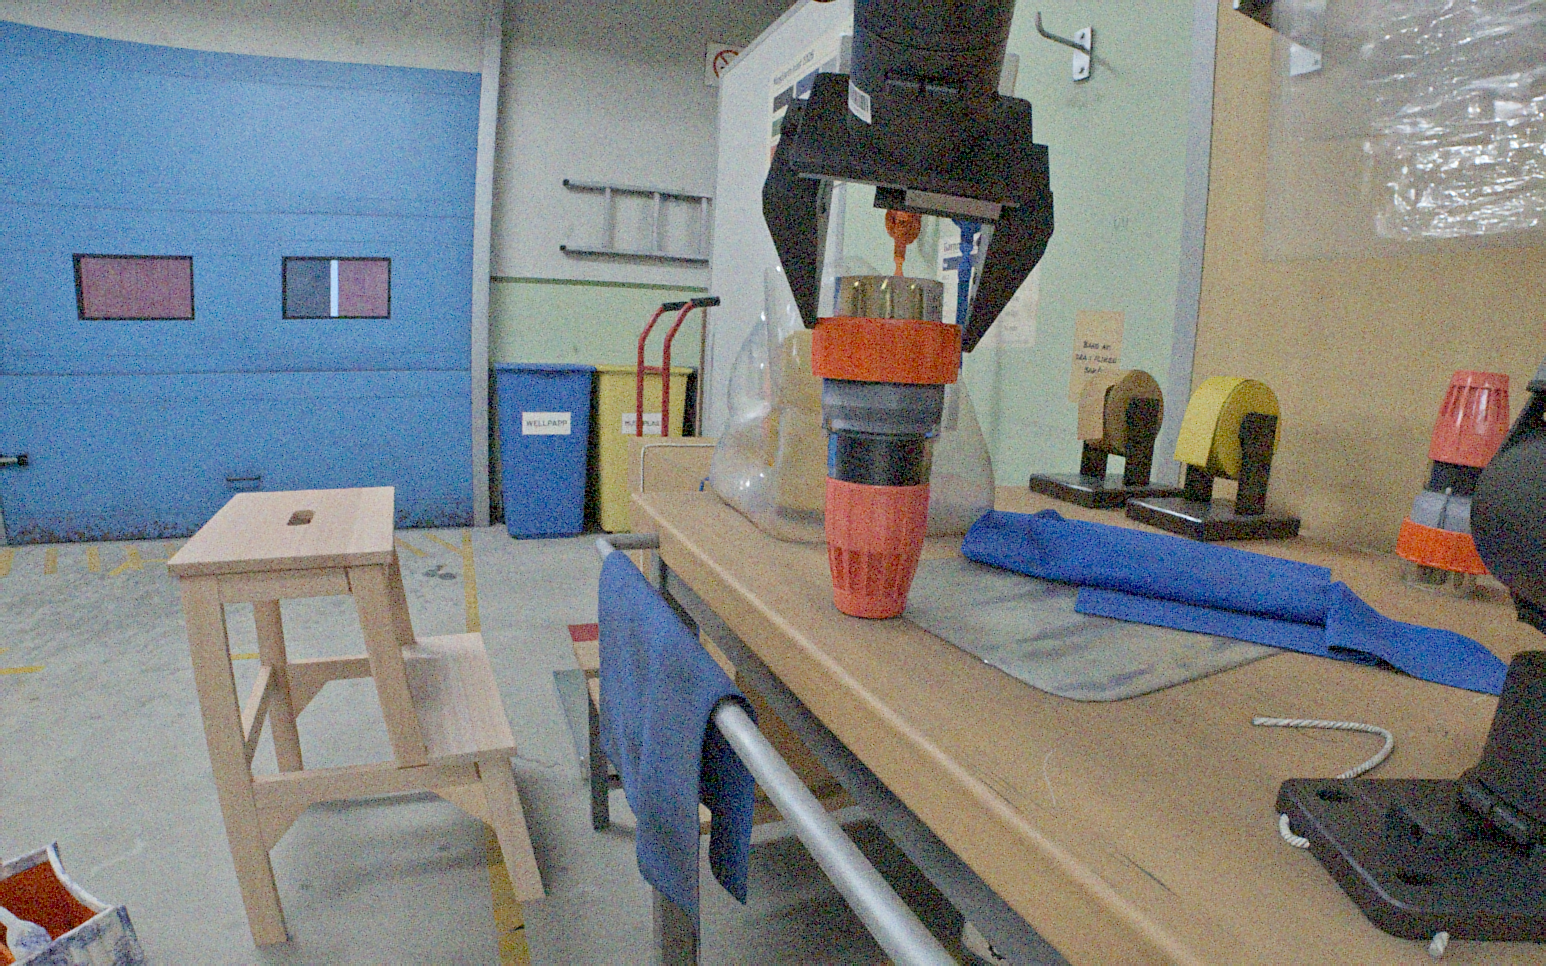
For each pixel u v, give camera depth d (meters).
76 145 2.987
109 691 1.899
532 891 1.342
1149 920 0.195
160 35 3.054
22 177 2.933
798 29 1.969
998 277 0.350
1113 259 1.054
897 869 1.518
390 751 1.804
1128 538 0.679
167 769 1.578
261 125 3.290
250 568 1.008
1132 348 1.037
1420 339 0.671
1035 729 0.310
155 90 3.062
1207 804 0.253
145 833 1.349
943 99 0.269
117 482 3.298
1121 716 0.324
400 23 3.469
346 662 1.570
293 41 3.289
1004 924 0.289
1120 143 1.016
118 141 3.051
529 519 3.877
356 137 3.490
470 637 1.702
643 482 1.332
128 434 3.276
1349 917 0.191
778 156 0.340
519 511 3.846
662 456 1.212
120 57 2.976
